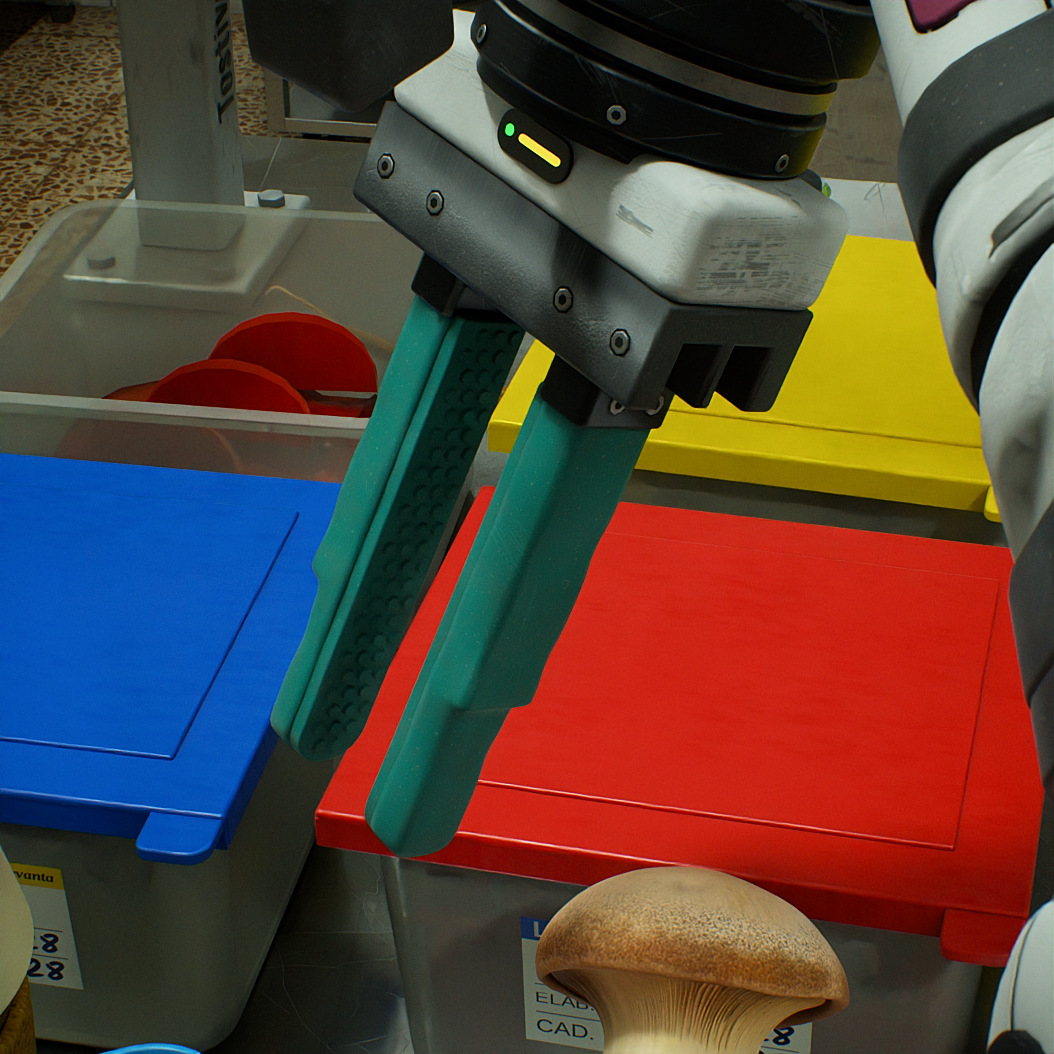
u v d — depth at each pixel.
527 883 0.665
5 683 0.663
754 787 0.622
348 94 0.369
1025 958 0.244
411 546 0.484
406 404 0.469
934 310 0.838
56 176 3.383
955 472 0.751
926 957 0.650
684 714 0.648
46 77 3.688
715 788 0.622
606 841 0.607
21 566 0.712
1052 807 0.780
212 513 0.734
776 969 0.547
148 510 0.736
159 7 1.035
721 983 0.545
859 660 0.667
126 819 0.623
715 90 0.408
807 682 0.659
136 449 0.849
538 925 0.632
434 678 0.466
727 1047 0.560
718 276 0.413
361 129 3.207
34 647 0.677
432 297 0.462
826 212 0.425
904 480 0.753
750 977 0.545
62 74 3.697
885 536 0.721
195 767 0.634
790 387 0.794
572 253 0.425
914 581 0.699
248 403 0.874
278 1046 0.695
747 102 0.411
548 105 0.415
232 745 0.641
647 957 0.545
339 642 0.487
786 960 0.549
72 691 0.660
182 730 0.645
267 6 0.369
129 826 0.624
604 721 0.646
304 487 0.748
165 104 1.059
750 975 0.545
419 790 0.472
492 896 0.665
